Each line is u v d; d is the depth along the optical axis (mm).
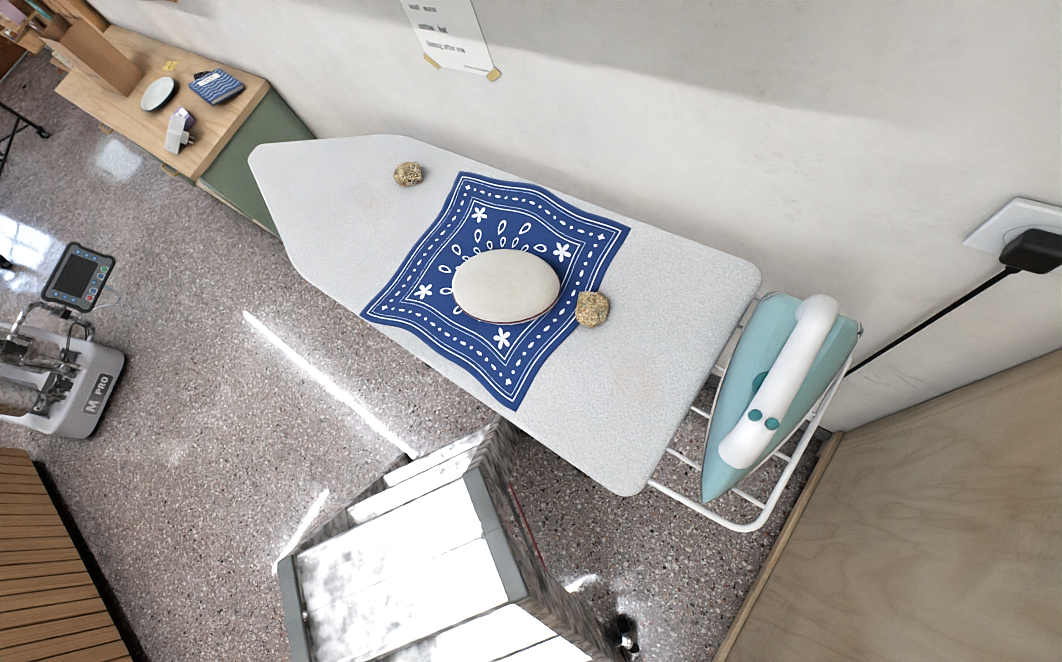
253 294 2253
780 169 582
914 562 600
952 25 365
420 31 777
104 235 2910
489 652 910
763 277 797
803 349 507
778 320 587
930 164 467
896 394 862
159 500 1995
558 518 1428
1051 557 417
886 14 384
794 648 779
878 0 379
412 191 961
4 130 4100
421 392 1747
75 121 3659
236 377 2097
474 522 797
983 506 536
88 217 3057
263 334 2135
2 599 1587
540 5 585
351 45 958
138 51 1860
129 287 2623
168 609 1787
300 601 841
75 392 2175
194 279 2449
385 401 1787
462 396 1684
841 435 1136
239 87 1470
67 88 1974
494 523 768
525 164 951
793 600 887
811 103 486
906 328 693
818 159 537
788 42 448
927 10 366
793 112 506
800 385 507
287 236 1044
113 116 1729
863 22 398
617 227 769
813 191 580
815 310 520
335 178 1058
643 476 626
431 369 1767
